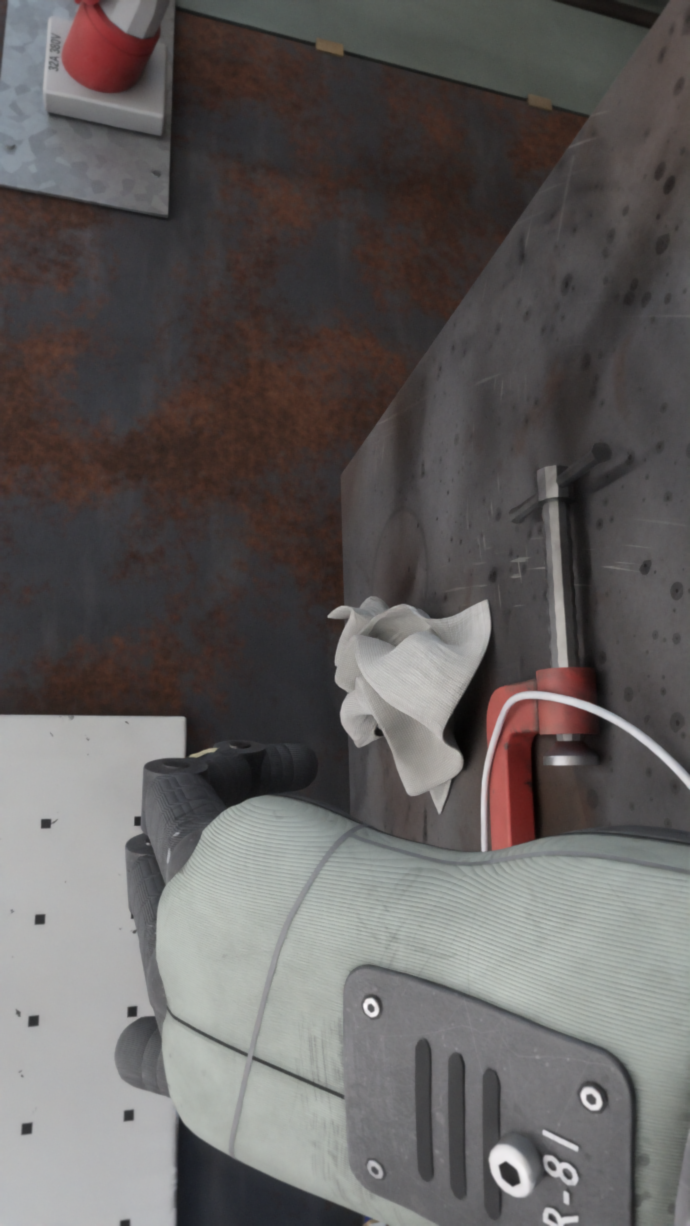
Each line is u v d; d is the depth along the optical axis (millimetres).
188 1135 648
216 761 193
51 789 661
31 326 780
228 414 819
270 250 883
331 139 947
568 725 349
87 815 665
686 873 98
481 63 1052
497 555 467
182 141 885
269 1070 121
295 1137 119
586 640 376
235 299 855
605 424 369
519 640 437
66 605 724
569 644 363
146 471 778
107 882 656
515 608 443
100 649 723
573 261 402
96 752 679
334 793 753
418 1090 104
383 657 517
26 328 778
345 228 921
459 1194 102
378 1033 107
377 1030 107
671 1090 86
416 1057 104
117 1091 622
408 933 109
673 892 97
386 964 109
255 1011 121
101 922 648
